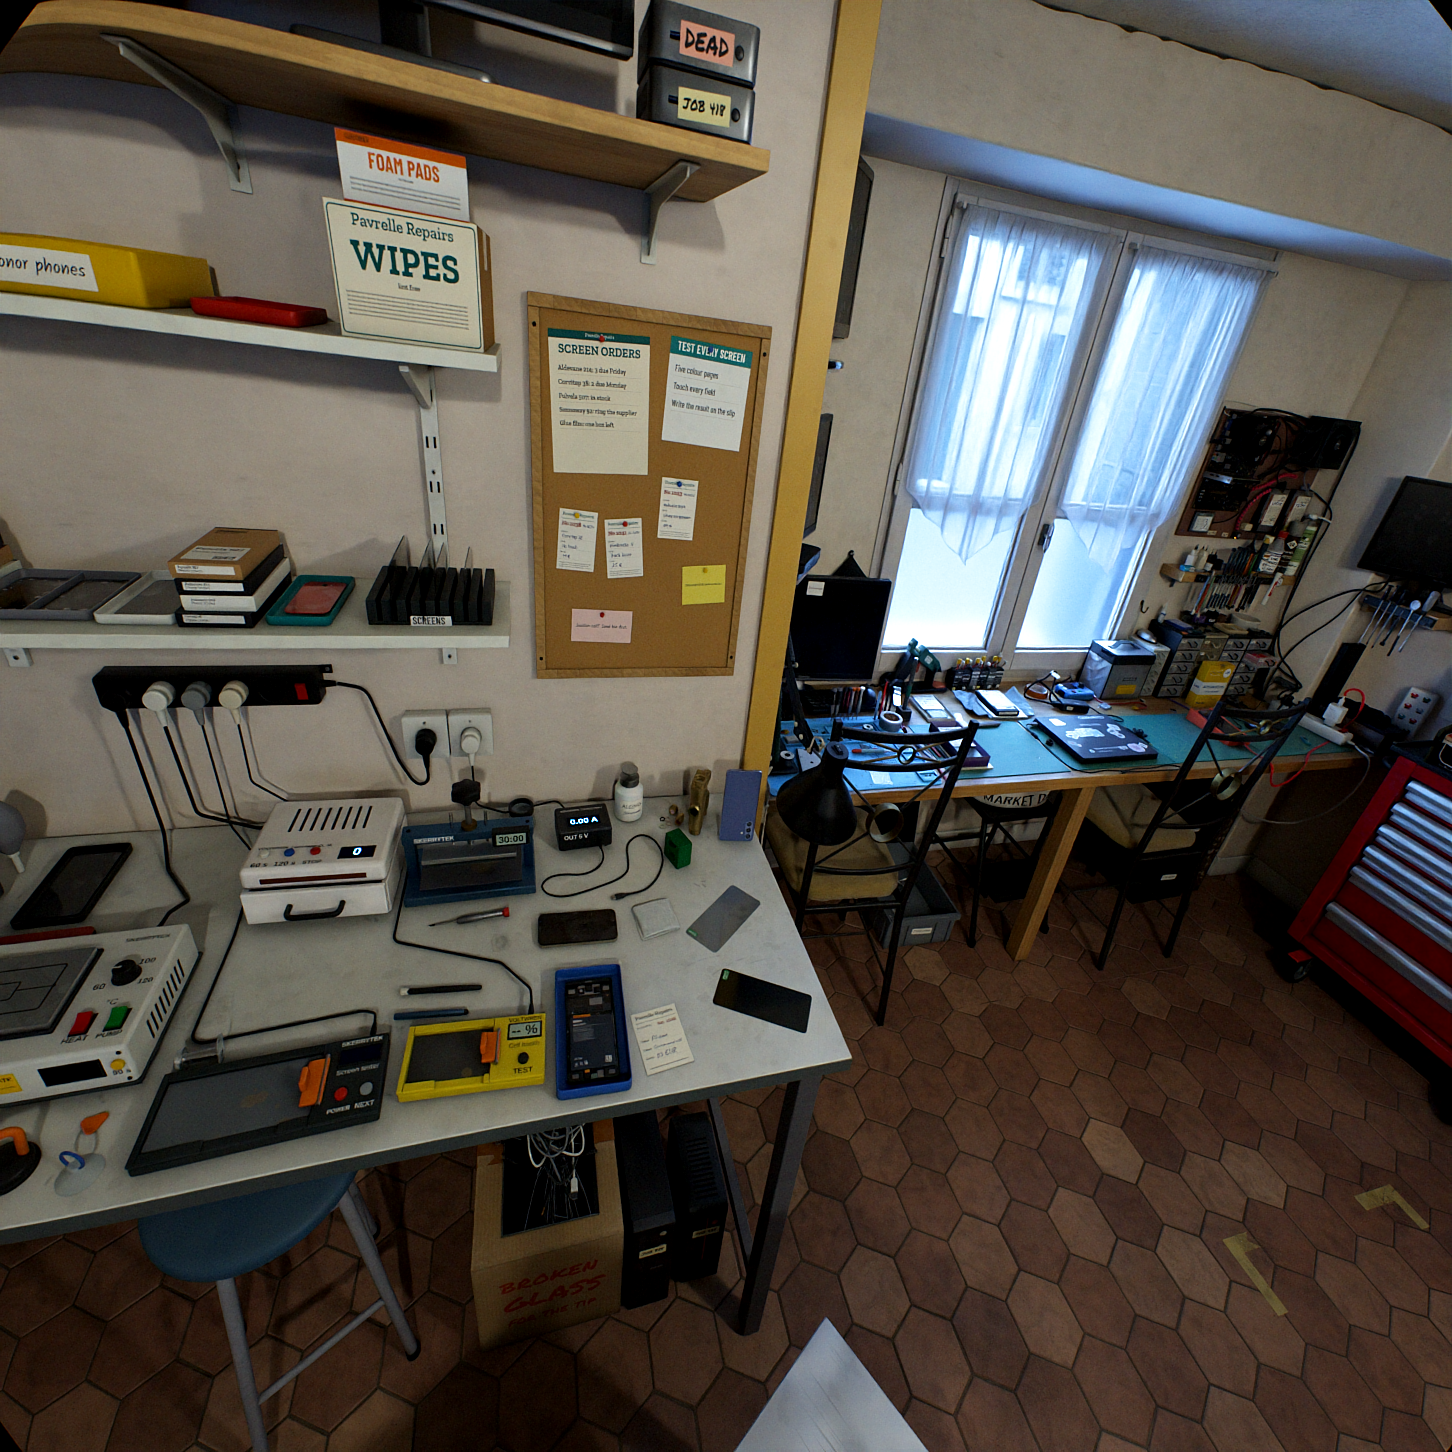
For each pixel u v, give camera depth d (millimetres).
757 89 1011
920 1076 2062
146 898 1119
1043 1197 1807
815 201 1086
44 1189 770
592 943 1156
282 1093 865
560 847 1328
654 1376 1405
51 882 1121
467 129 801
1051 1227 1747
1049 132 1521
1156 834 2421
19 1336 1333
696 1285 1545
